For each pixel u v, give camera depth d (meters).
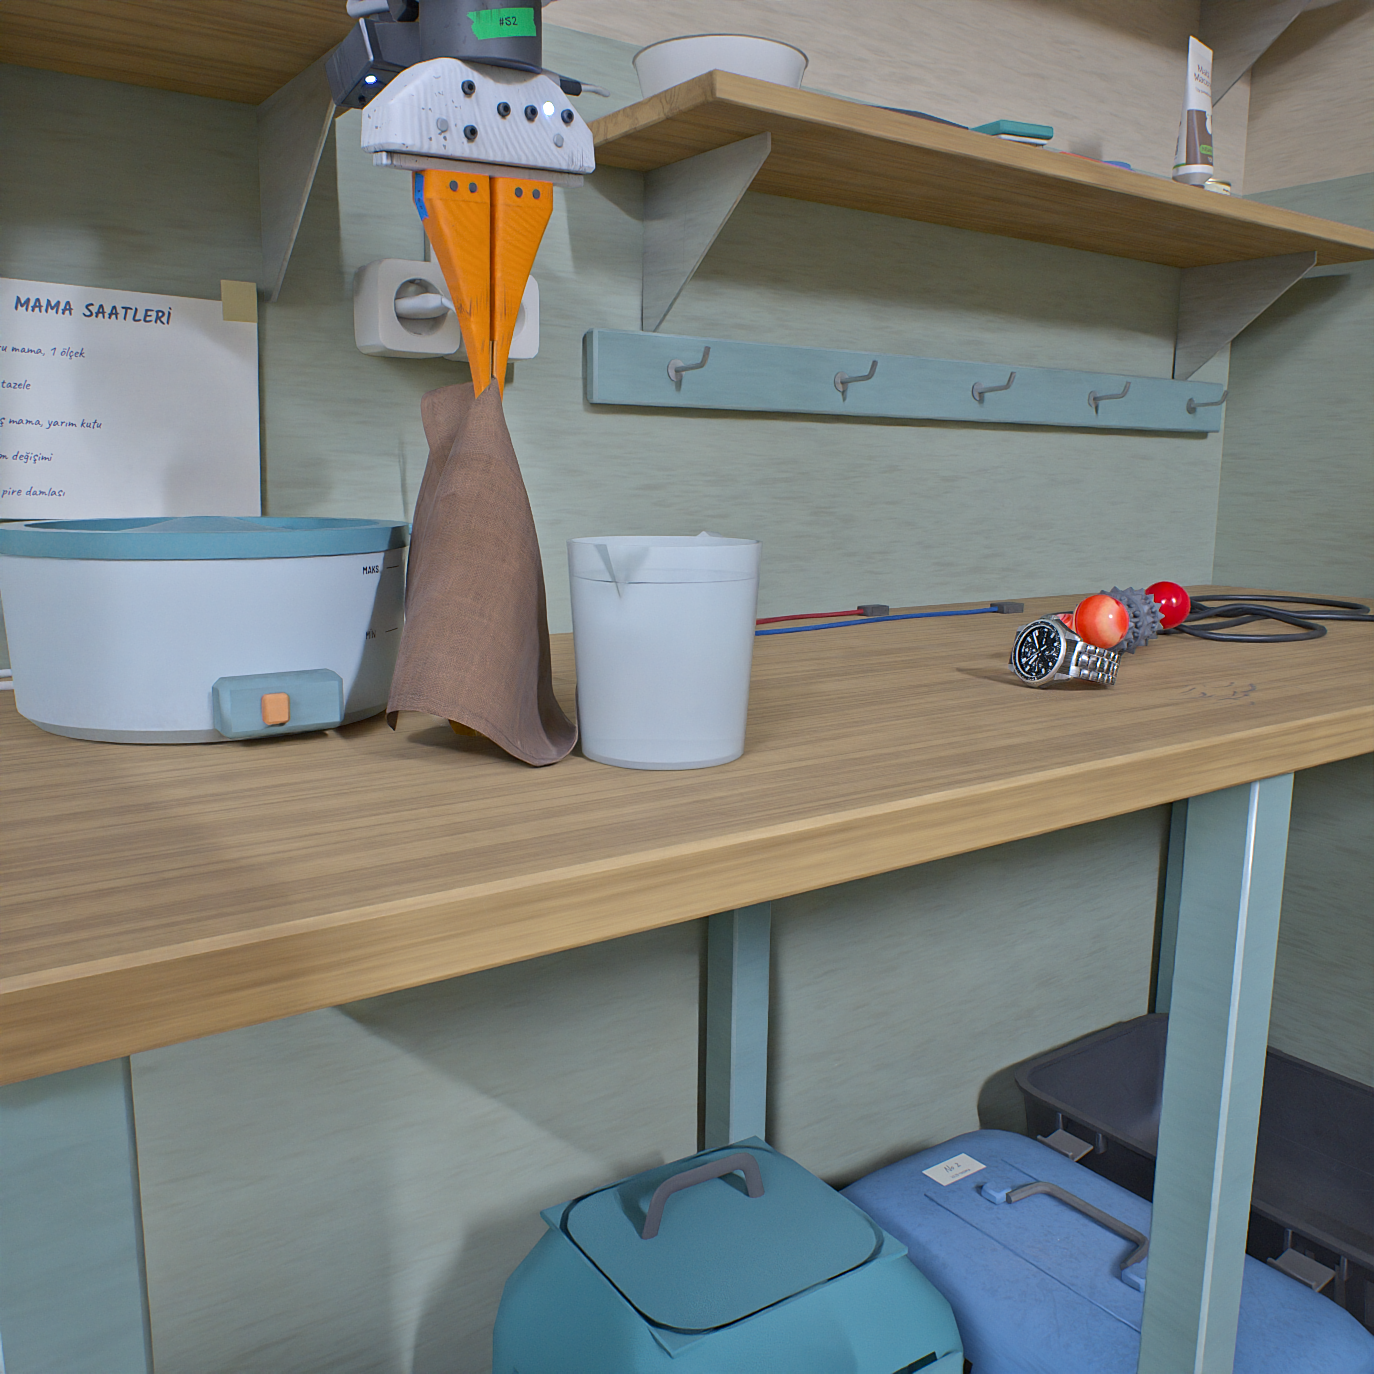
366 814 0.488
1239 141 1.502
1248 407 1.540
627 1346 0.813
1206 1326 0.771
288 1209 0.982
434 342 0.899
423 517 0.657
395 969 0.390
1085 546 1.441
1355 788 1.474
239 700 0.580
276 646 0.602
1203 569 1.588
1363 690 0.796
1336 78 1.416
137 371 0.824
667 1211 0.940
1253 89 1.496
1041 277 1.332
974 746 0.621
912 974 1.374
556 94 0.567
